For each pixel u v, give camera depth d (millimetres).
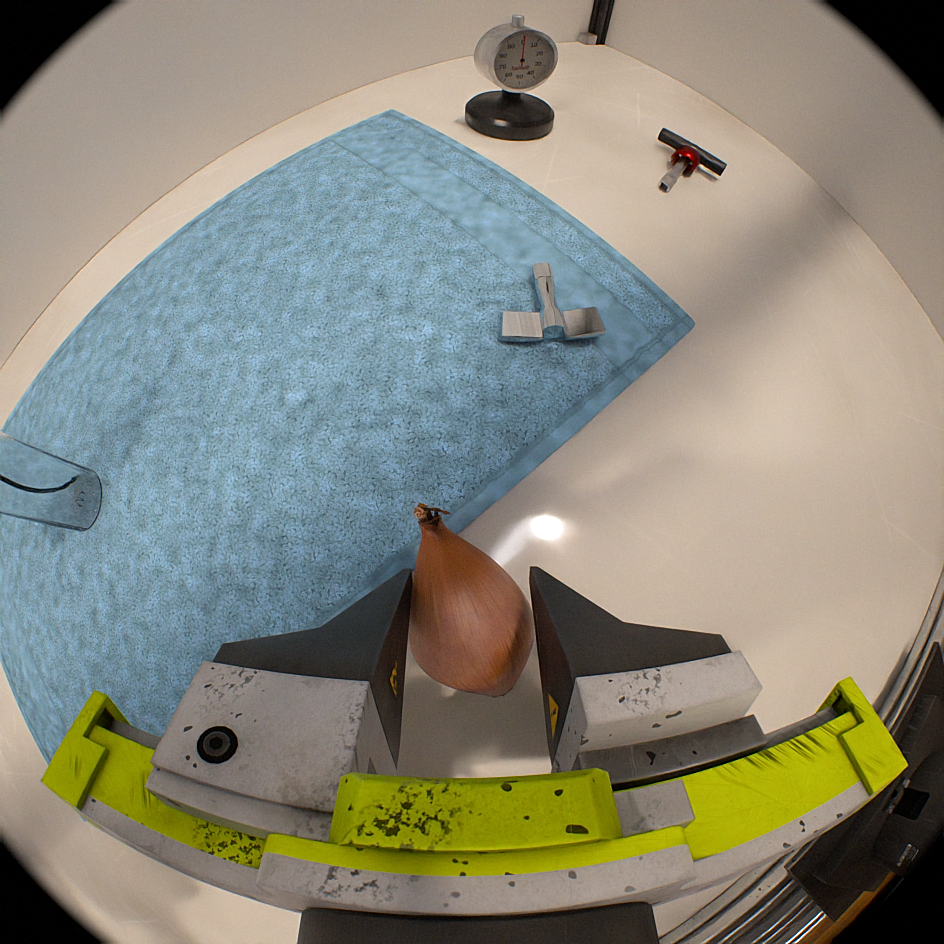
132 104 152
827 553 188
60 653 162
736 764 55
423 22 242
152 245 238
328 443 195
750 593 184
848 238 261
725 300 226
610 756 63
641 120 280
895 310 242
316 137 264
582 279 220
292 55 212
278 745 55
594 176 250
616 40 324
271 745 55
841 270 246
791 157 288
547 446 196
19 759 134
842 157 227
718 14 188
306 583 180
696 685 65
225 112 226
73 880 102
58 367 208
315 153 251
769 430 205
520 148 257
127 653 166
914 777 96
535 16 279
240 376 203
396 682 94
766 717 167
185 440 195
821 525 192
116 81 120
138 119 169
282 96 249
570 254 224
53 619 167
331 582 180
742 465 200
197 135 227
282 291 216
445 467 193
